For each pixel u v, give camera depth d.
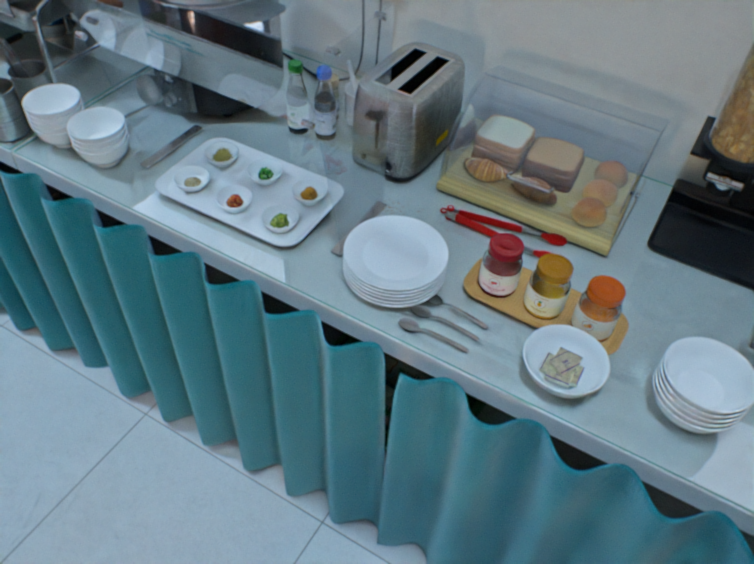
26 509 1.733
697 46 1.315
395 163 1.439
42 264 1.675
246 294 1.311
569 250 1.361
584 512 1.191
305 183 1.430
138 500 1.761
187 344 1.516
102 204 1.435
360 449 1.470
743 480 1.033
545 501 1.136
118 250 1.412
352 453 1.474
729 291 1.301
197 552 1.676
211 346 1.553
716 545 1.046
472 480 1.219
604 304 1.121
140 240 1.410
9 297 1.979
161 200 1.417
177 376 1.767
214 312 1.329
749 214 1.374
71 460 1.829
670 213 1.427
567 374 1.106
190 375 1.601
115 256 1.420
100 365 1.992
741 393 1.042
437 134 1.474
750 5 1.225
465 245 1.360
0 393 1.962
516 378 1.145
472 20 1.525
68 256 1.527
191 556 1.669
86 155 1.417
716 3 1.252
